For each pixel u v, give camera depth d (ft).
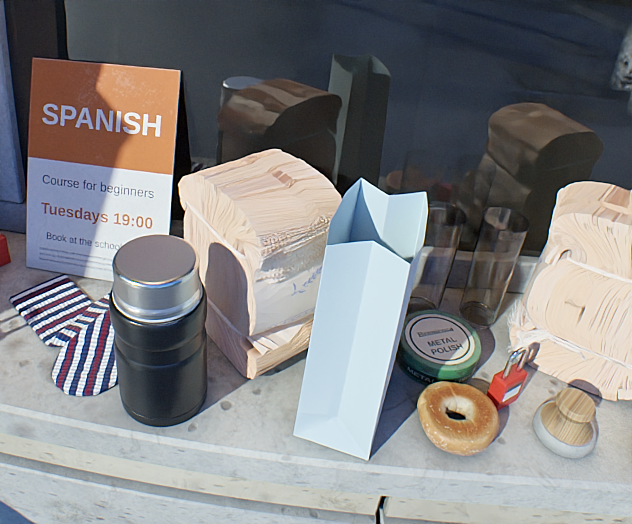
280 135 5.908
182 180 2.035
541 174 7.351
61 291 2.252
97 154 2.315
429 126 7.255
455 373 1.883
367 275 1.453
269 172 1.901
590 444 1.638
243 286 1.787
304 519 2.033
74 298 2.221
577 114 6.640
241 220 1.710
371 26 5.358
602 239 1.740
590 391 1.902
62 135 2.320
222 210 1.808
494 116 7.105
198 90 5.806
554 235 1.841
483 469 1.610
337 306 1.483
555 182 7.085
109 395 1.797
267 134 5.919
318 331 1.514
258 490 2.032
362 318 1.494
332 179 6.047
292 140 5.916
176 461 1.690
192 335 1.599
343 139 5.850
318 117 5.784
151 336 1.526
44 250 2.376
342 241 1.757
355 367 1.557
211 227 1.896
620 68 5.680
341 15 5.348
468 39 6.756
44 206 2.357
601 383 1.868
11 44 2.336
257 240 1.652
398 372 1.994
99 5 5.965
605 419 1.794
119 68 2.273
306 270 1.844
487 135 7.217
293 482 1.671
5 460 2.139
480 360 2.062
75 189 2.337
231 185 1.812
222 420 1.747
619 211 1.782
